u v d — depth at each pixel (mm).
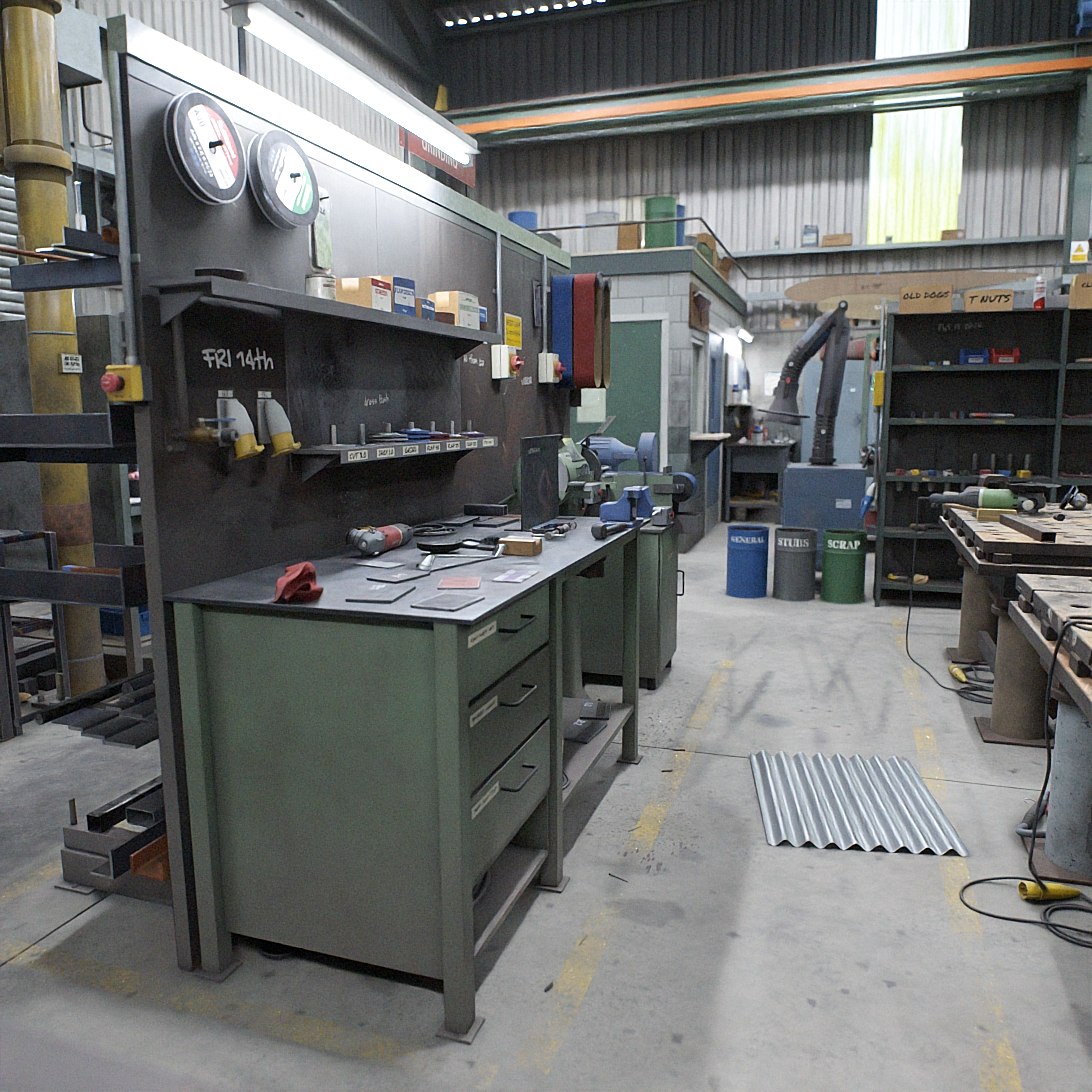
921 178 10697
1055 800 2476
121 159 1758
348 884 1907
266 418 2200
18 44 3493
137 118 1777
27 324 3684
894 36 10532
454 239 3223
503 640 1973
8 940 2167
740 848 2622
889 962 2068
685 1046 1801
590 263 7801
